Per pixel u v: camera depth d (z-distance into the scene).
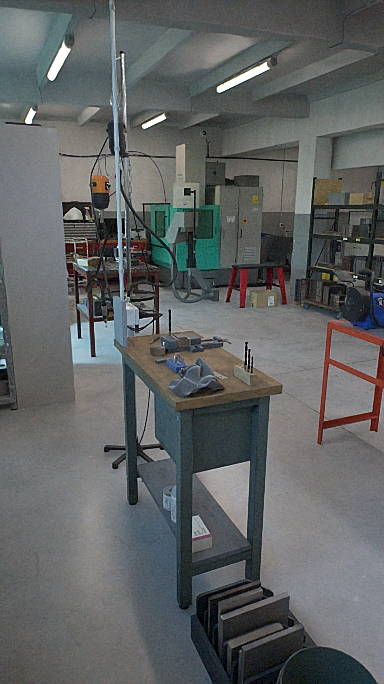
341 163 7.313
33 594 1.826
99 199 2.411
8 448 2.925
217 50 4.879
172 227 7.117
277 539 2.140
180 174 8.573
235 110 6.674
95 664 1.549
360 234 6.476
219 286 9.008
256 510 1.775
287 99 6.939
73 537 2.143
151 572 1.941
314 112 7.034
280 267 7.278
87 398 3.698
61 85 5.734
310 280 6.886
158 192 9.490
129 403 2.221
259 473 1.734
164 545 2.097
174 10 3.178
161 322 6.156
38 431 3.149
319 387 3.962
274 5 3.436
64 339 3.502
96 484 2.553
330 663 1.329
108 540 2.125
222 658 1.442
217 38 4.518
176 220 7.063
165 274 9.035
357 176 11.286
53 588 1.856
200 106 6.465
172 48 4.328
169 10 3.165
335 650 1.317
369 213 10.238
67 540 2.123
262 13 3.417
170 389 1.532
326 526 2.230
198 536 1.783
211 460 1.688
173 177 9.532
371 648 1.613
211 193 8.814
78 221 8.555
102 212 2.460
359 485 2.563
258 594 1.493
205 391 1.563
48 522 2.243
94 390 3.860
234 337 5.471
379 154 6.603
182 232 7.269
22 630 1.671
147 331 5.705
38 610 1.754
